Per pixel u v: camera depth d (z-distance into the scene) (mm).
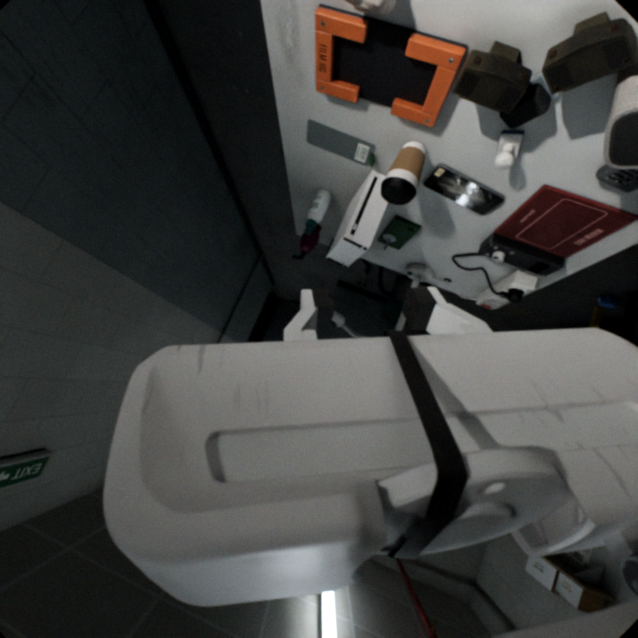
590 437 105
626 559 92
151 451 87
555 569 2305
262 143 2129
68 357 1788
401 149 617
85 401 2059
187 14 1466
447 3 396
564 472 93
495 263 880
